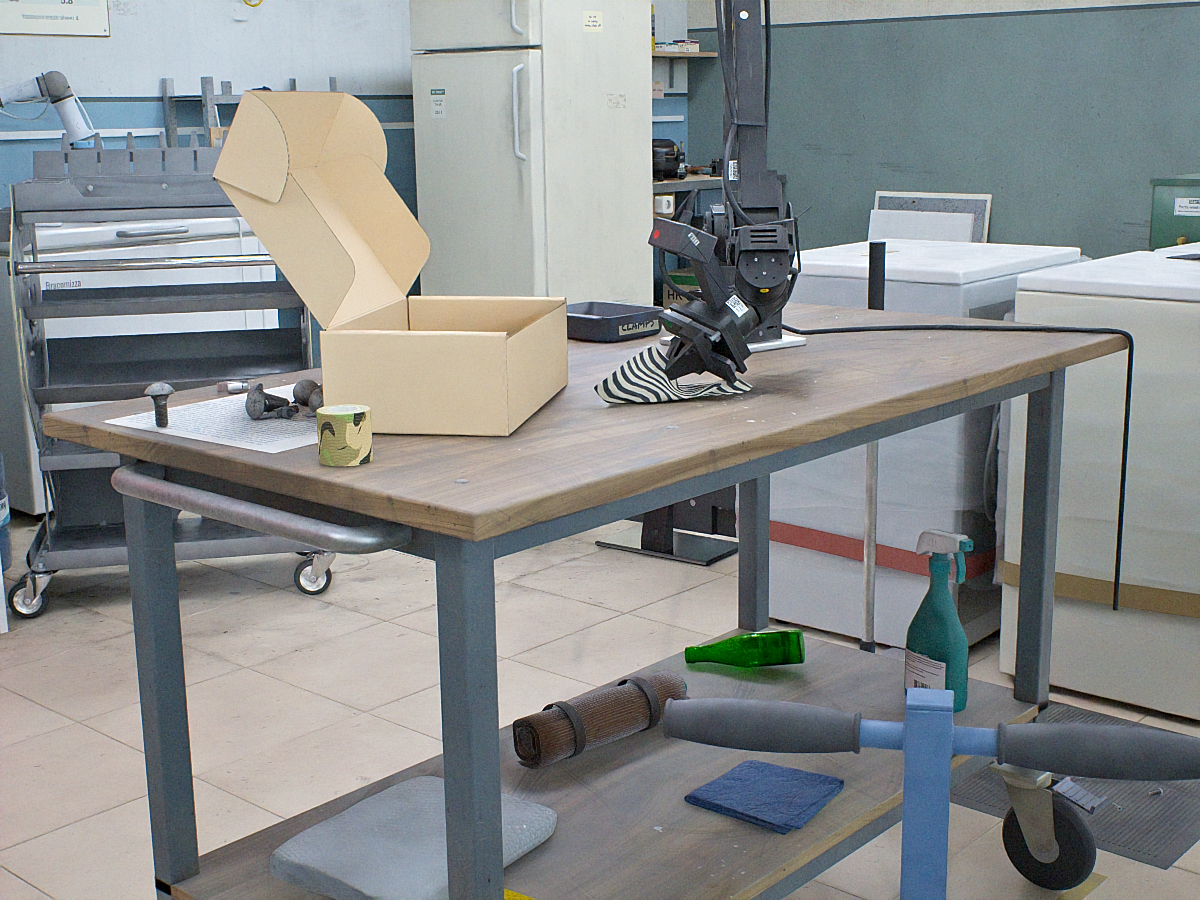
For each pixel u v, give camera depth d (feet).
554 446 5.037
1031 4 20.841
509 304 6.052
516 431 5.278
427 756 9.583
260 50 18.771
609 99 18.113
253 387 5.649
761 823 6.439
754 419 5.419
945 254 11.429
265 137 5.092
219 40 18.327
